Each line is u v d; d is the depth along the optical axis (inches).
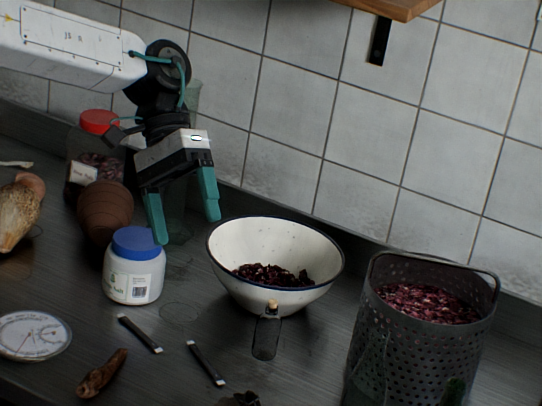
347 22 70.01
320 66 72.08
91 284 69.60
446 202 71.46
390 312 60.58
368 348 62.81
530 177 68.11
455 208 71.31
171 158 56.74
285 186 76.84
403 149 71.49
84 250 73.12
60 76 55.07
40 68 54.01
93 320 66.14
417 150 71.05
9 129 86.09
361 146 72.85
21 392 59.76
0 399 67.05
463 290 66.45
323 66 71.97
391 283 67.16
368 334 62.44
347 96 71.97
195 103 77.80
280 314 68.98
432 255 66.55
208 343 65.96
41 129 84.53
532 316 70.81
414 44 68.44
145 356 63.78
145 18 77.11
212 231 70.61
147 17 77.00
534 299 71.08
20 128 85.51
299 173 75.90
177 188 80.47
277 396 62.45
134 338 65.19
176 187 80.48
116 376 61.68
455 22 66.68
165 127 57.23
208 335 66.70
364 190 73.99
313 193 75.97
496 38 65.86
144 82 57.78
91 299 68.10
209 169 56.05
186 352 64.78
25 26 52.36
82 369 61.75
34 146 85.60
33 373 60.72
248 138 76.80
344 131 73.03
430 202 72.00
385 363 61.86
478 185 69.95
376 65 70.18
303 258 73.31
